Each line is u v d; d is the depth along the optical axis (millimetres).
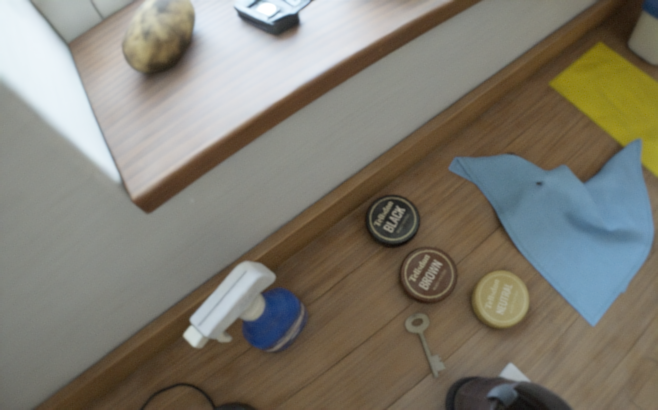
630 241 518
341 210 565
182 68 341
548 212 538
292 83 316
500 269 534
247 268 344
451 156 623
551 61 696
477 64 544
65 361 414
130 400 499
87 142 267
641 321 472
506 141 625
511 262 536
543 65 682
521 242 540
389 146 559
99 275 350
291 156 422
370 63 346
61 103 256
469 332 501
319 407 479
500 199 566
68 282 326
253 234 494
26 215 246
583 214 517
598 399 437
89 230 301
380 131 508
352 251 570
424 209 587
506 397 276
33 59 246
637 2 761
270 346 450
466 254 550
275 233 518
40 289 306
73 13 378
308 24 348
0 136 196
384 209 566
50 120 219
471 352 489
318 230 565
